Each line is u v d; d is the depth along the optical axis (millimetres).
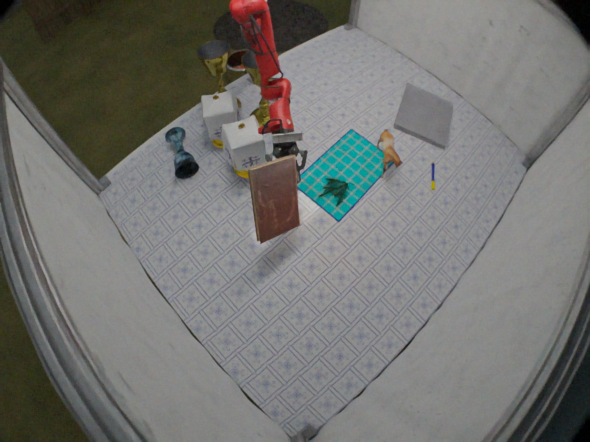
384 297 1083
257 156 1141
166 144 1329
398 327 1043
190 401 523
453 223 1178
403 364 869
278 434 824
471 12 1003
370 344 1026
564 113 916
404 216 1191
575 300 266
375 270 1119
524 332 405
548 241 552
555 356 228
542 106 1036
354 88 1434
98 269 631
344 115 1369
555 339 252
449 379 525
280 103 997
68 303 389
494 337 501
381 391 807
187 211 1210
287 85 1000
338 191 1204
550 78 898
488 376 404
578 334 234
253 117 1099
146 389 415
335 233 1170
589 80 685
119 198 1239
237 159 1114
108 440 209
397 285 1097
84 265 558
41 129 800
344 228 1177
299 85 1440
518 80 1066
